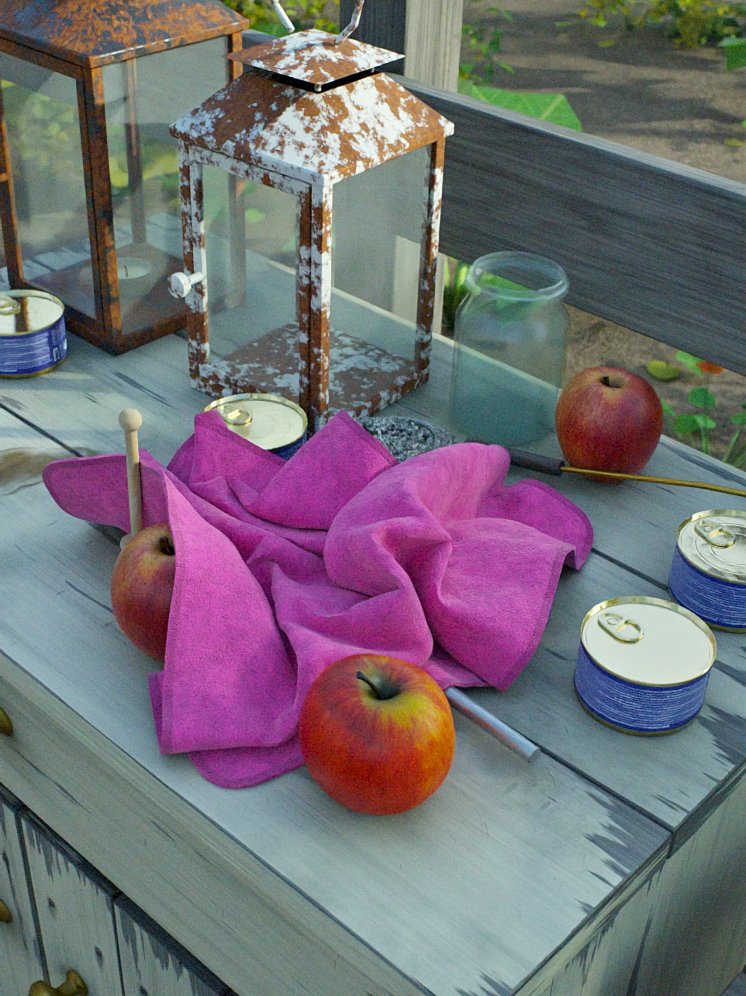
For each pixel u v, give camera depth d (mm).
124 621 675
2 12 902
